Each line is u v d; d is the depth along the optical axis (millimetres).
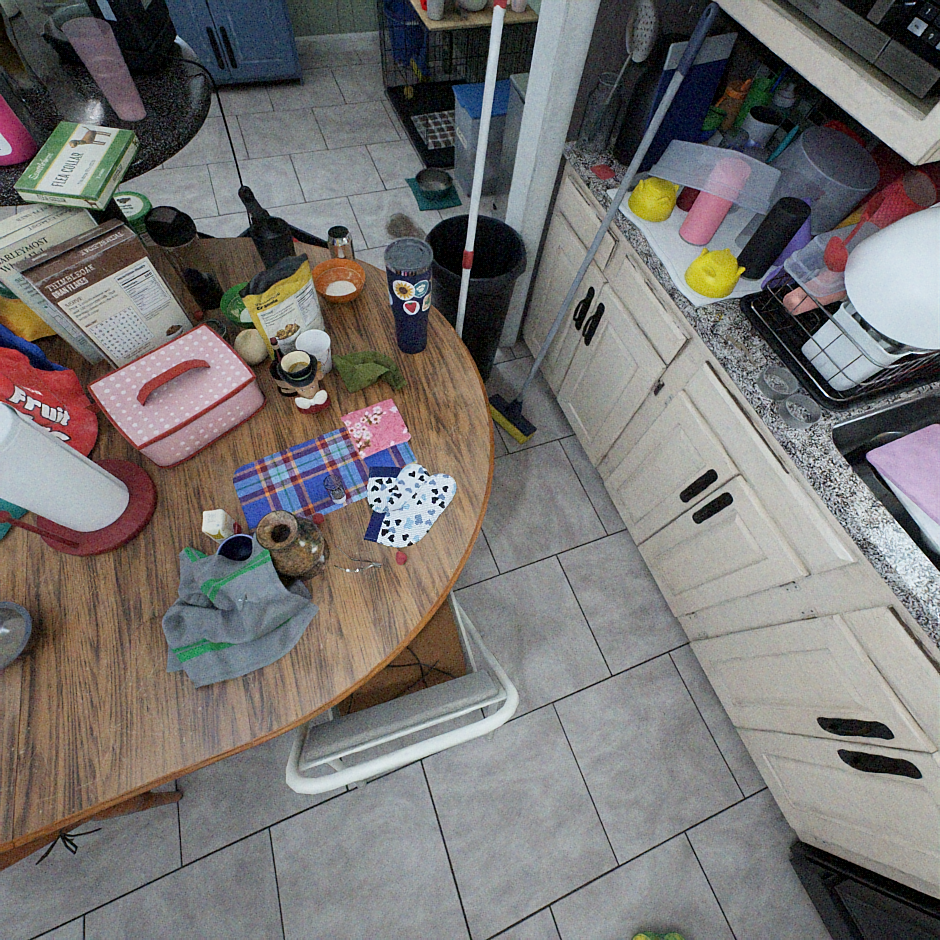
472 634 1169
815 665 1083
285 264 962
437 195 2580
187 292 1193
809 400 984
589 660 1591
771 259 1104
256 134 2768
